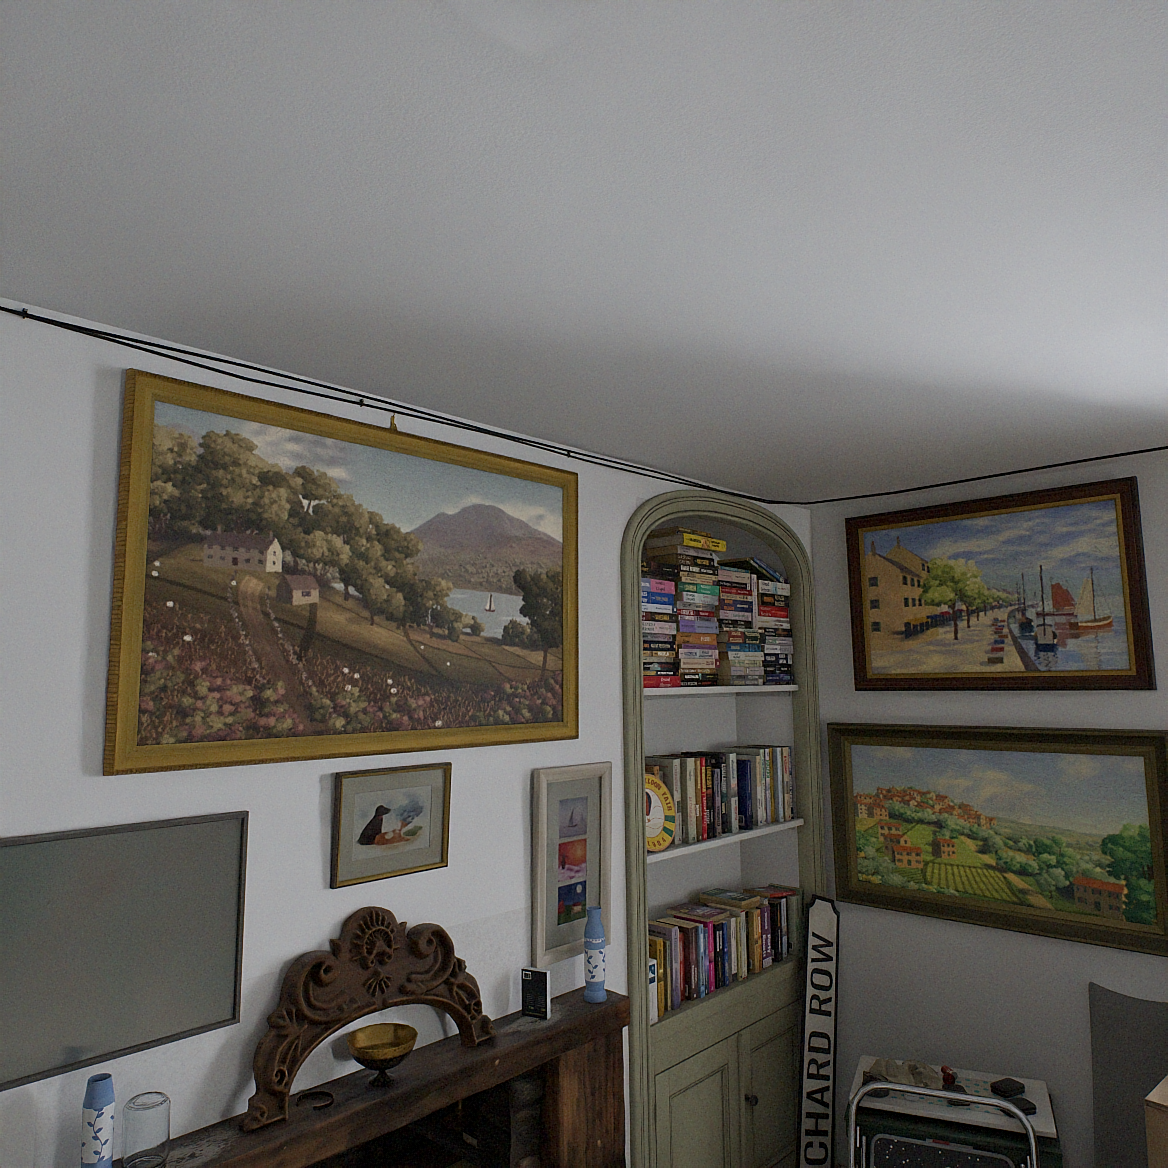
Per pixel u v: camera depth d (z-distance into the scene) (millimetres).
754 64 922
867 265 1378
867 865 3107
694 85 954
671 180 1137
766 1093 2870
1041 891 2712
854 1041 3103
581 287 1445
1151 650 2552
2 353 1441
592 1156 2071
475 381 1892
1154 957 2506
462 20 855
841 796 3175
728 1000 2726
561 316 1560
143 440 1567
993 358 1786
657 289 1456
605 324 1597
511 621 2188
